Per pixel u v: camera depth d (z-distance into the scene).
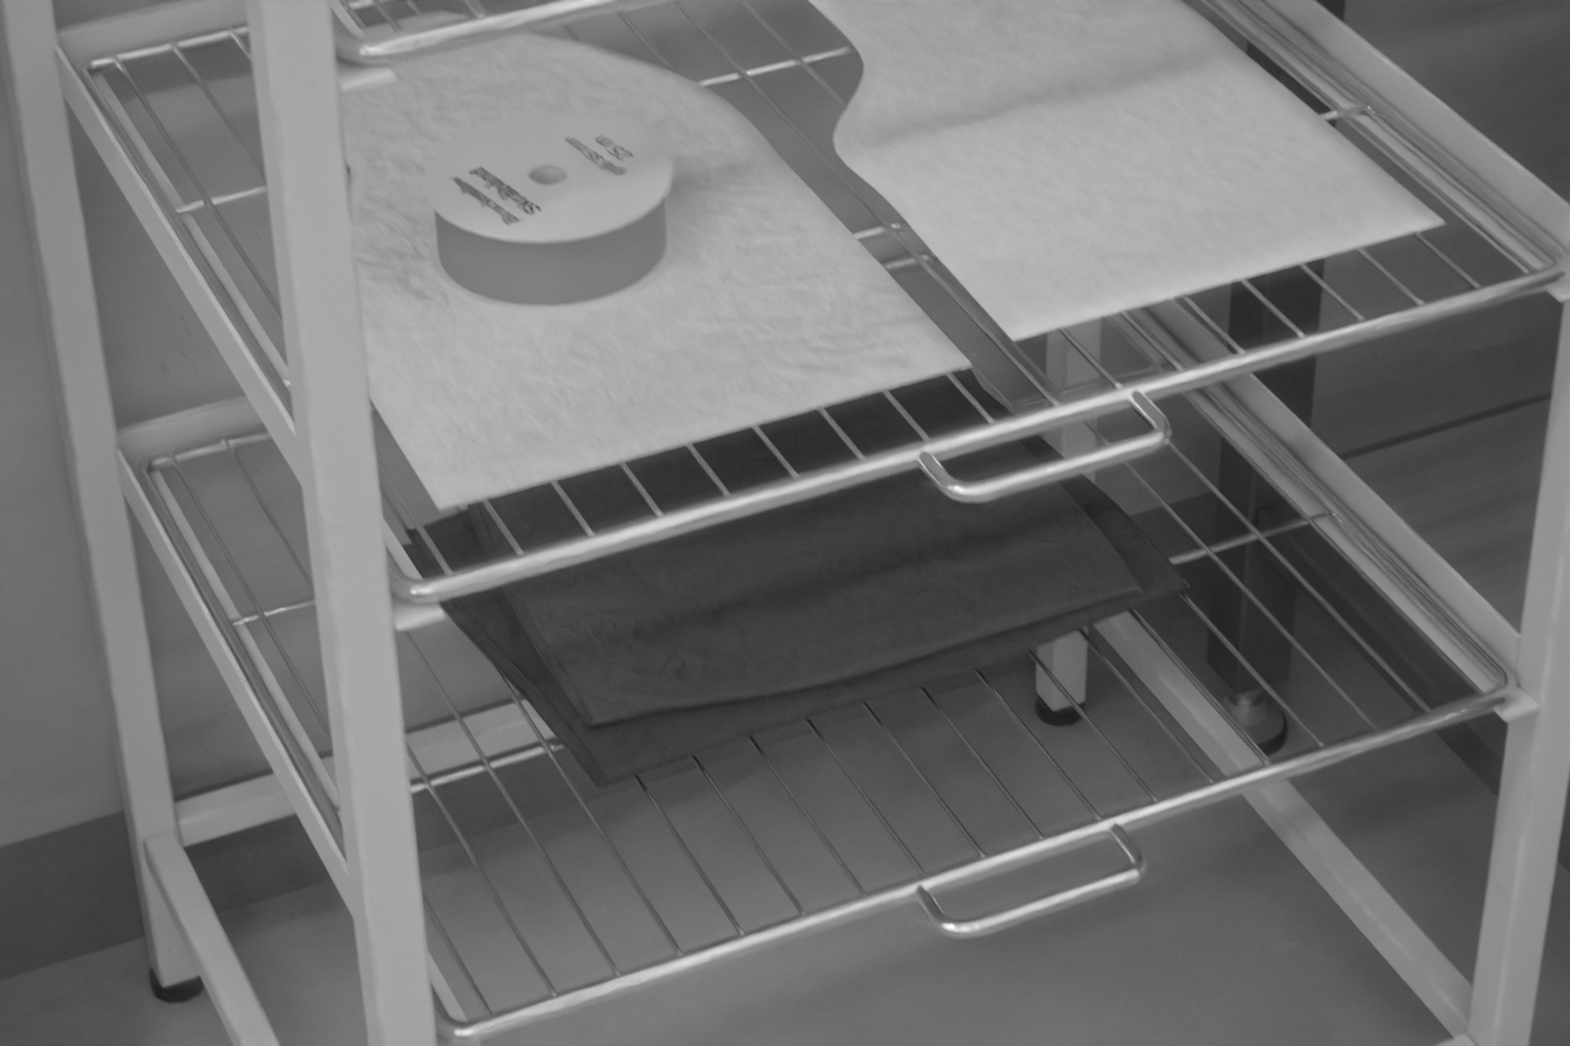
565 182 1.575
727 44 1.985
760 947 1.595
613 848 1.643
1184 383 1.520
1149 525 2.329
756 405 1.500
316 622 2.081
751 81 1.730
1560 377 1.638
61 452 1.943
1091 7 1.783
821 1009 2.096
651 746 1.684
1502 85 2.252
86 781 2.072
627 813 2.240
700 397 1.506
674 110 1.703
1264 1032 2.074
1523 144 2.288
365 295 1.574
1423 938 1.946
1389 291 2.308
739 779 2.265
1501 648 1.752
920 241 2.061
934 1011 2.093
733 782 2.263
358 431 1.344
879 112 1.701
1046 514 1.814
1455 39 2.214
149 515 1.836
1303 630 2.379
